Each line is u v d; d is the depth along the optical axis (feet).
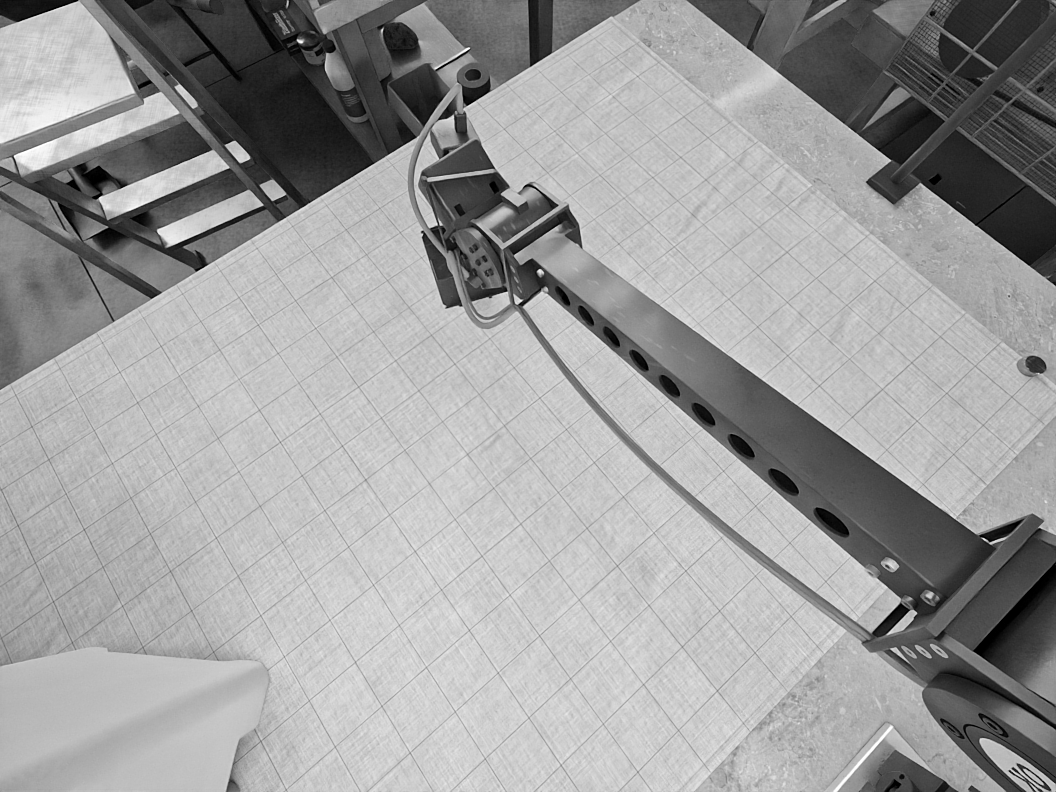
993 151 4.484
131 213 4.048
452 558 1.977
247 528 2.021
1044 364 2.161
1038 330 2.259
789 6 3.924
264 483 2.077
